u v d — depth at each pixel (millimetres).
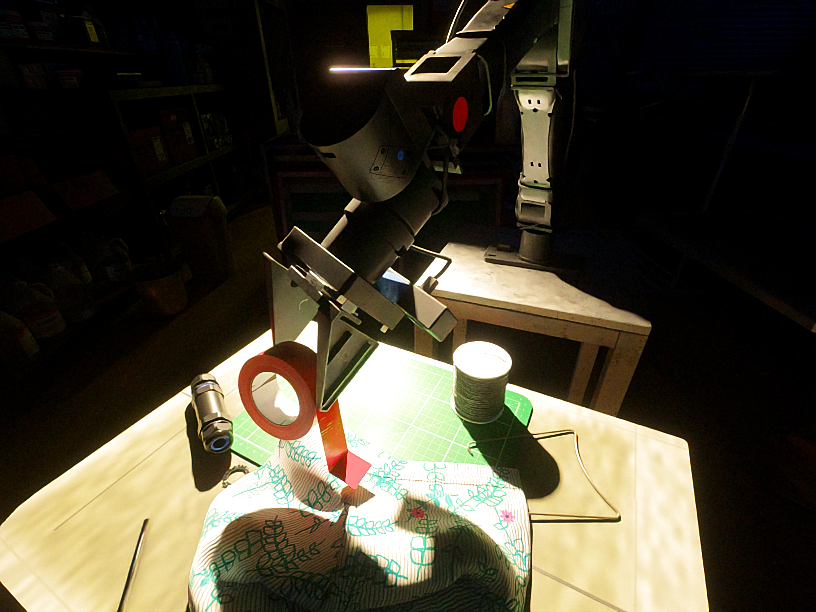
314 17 5048
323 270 280
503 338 2079
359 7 5056
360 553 279
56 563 311
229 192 4118
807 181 3324
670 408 1640
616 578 299
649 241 3251
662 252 3018
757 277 733
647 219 1024
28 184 1824
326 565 277
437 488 357
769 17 5282
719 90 3859
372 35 9127
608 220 2498
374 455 391
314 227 2274
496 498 349
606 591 292
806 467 1245
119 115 2187
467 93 316
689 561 309
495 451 397
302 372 312
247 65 3770
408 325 2192
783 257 808
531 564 308
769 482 1343
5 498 1310
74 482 373
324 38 5179
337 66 5363
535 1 361
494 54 319
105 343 2063
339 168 247
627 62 5534
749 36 5384
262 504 345
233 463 390
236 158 5233
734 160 3810
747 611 1023
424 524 313
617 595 290
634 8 5206
